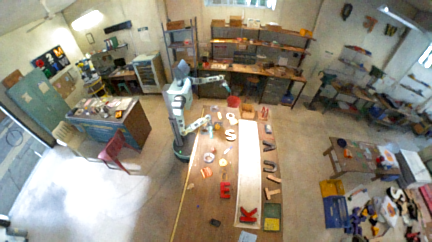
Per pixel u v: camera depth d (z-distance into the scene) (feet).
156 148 8.293
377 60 4.372
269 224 2.980
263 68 8.094
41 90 7.055
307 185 5.520
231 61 9.066
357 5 2.999
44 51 7.250
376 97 5.860
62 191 6.805
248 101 10.107
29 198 6.405
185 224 3.364
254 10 6.061
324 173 5.648
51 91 7.900
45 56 7.432
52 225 5.317
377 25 2.973
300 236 4.134
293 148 7.036
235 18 6.619
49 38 7.252
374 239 2.391
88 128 7.895
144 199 6.355
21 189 6.899
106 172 7.536
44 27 6.451
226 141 4.967
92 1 6.770
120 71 11.179
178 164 7.448
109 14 7.730
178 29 7.296
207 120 4.424
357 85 6.463
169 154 7.921
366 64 5.084
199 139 5.171
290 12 5.348
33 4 3.349
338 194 4.331
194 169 4.427
